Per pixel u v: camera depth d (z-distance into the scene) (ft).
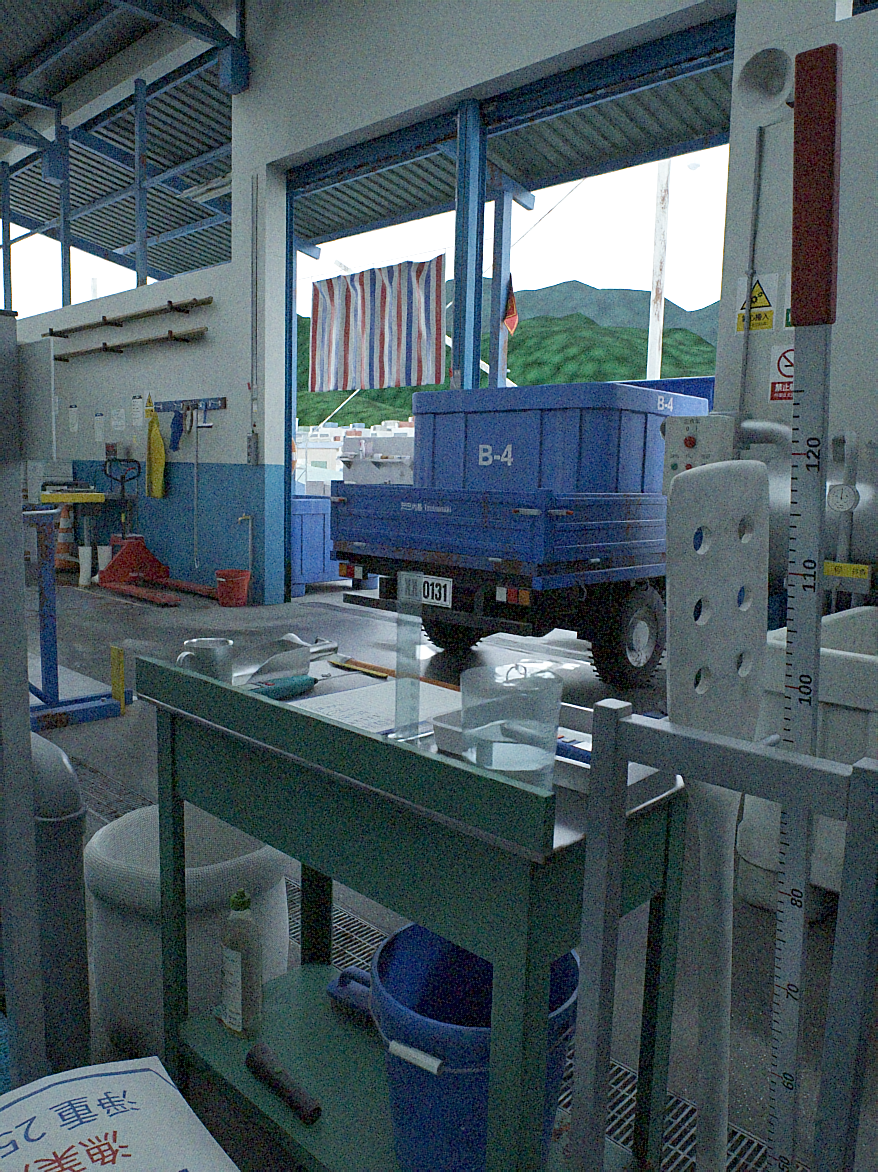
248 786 4.131
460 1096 3.600
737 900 7.984
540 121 26.874
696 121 26.123
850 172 12.951
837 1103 2.368
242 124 23.327
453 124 19.309
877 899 2.280
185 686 4.303
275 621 21.825
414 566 15.563
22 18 25.527
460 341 19.086
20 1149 2.957
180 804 4.821
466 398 16.328
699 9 14.543
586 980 2.934
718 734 2.629
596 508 14.119
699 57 15.294
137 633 19.758
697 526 2.668
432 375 33.833
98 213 41.041
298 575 25.838
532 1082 3.103
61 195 31.607
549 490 13.122
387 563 16.046
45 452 3.597
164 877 4.756
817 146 2.108
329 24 20.644
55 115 30.702
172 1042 4.855
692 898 8.004
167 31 25.561
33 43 27.087
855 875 2.292
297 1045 4.804
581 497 13.776
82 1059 4.859
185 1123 3.246
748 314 14.131
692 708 2.781
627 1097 5.391
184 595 25.715
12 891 3.942
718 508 2.719
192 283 25.596
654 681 16.556
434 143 19.764
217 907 5.405
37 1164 2.898
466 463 16.524
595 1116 2.975
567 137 28.183
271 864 5.646
